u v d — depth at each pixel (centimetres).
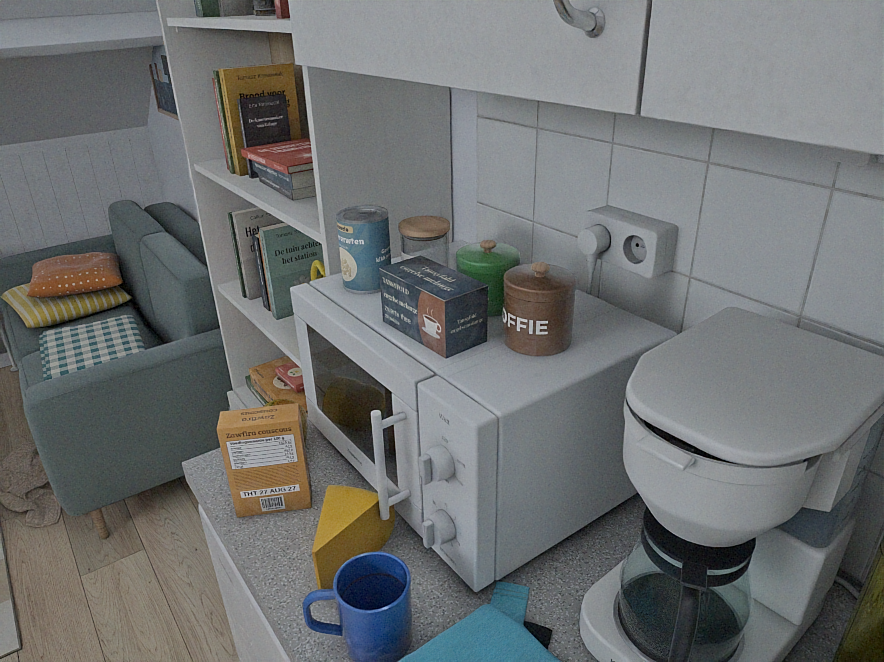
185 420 207.4
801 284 73.5
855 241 67.3
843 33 34.6
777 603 69.0
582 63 49.6
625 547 84.4
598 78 48.8
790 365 59.8
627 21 45.3
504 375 73.7
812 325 73.8
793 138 38.5
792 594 67.2
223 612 184.3
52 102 267.1
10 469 235.0
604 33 47.2
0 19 216.0
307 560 83.8
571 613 75.7
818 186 68.8
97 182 308.3
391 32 68.8
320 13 79.7
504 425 67.9
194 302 209.7
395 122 111.5
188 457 213.1
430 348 79.3
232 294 179.3
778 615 69.6
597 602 71.9
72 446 189.1
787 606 68.1
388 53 70.3
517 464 71.8
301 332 99.4
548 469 75.8
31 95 257.8
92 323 230.7
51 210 301.2
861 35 34.0
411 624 71.4
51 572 198.3
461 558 76.9
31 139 284.3
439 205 123.6
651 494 55.8
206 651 173.2
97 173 306.9
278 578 81.3
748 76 39.6
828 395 55.3
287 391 178.7
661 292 90.1
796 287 74.0
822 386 56.5
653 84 45.1
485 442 67.2
